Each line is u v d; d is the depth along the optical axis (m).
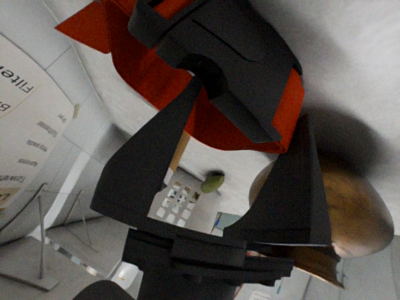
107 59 0.235
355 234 0.110
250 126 0.089
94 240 0.593
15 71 0.190
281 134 0.095
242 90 0.079
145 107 0.322
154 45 0.072
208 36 0.072
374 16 0.068
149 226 0.058
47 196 0.372
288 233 0.093
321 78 0.109
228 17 0.077
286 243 0.091
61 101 0.289
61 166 0.391
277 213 0.107
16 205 0.297
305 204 0.089
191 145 0.370
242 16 0.082
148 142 0.068
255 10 0.093
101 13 0.135
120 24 0.099
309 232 0.079
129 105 0.356
